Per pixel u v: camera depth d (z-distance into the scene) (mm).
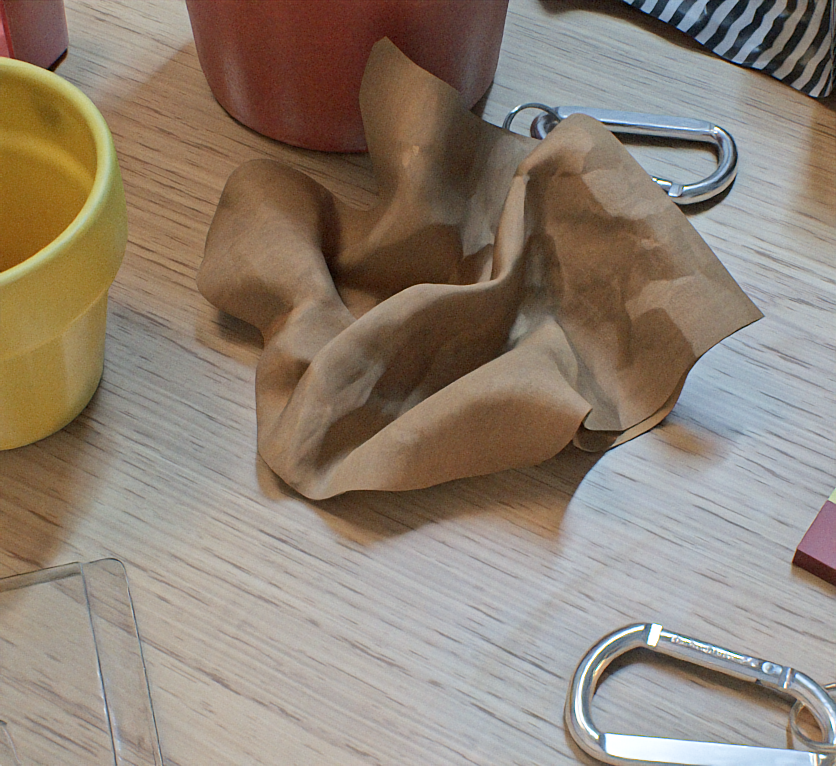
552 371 467
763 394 513
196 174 577
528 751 435
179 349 525
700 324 481
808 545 467
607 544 477
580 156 502
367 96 519
